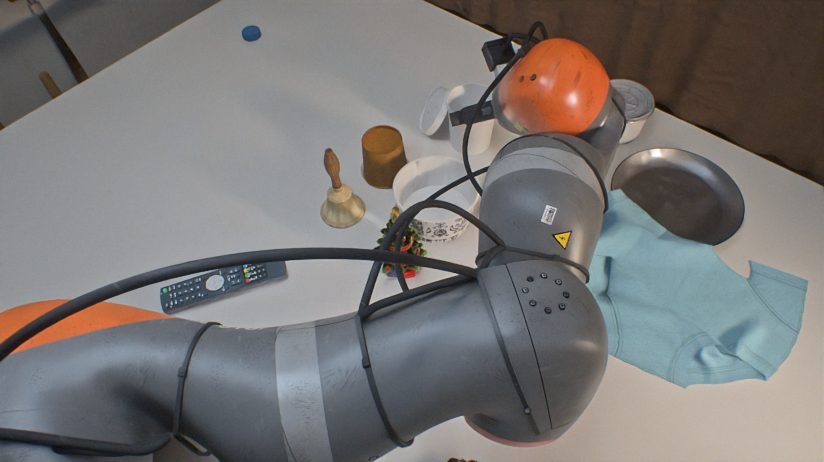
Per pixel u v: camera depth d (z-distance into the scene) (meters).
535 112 0.732
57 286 1.003
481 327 0.447
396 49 1.357
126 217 1.088
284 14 1.450
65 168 1.165
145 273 0.315
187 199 1.109
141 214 1.091
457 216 0.970
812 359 0.889
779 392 0.861
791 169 1.295
